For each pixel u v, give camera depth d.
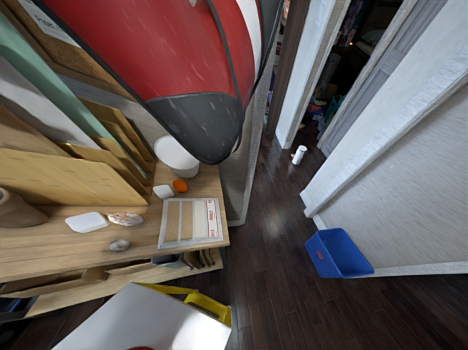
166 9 0.138
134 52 0.140
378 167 1.278
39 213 0.518
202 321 0.422
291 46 2.373
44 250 0.493
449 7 1.069
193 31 0.154
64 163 0.450
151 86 0.154
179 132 0.184
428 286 1.779
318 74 2.203
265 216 1.880
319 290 1.479
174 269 1.158
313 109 4.076
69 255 0.493
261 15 0.210
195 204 0.675
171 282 1.252
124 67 0.147
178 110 0.164
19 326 1.063
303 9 2.206
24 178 0.481
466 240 0.978
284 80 2.607
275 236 1.733
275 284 1.412
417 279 1.802
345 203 1.554
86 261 0.490
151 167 0.736
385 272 1.306
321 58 2.106
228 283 1.327
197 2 0.187
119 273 1.006
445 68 0.955
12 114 0.390
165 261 1.083
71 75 0.570
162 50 0.142
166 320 0.412
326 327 1.320
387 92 1.253
